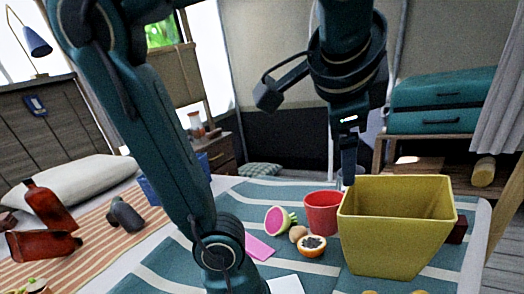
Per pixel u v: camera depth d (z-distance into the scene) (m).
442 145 1.859
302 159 2.522
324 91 0.260
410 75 1.722
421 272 0.567
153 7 0.195
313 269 0.629
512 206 0.757
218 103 2.343
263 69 2.175
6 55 1.266
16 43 1.283
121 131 0.244
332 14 0.197
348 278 0.592
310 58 0.247
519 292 1.153
